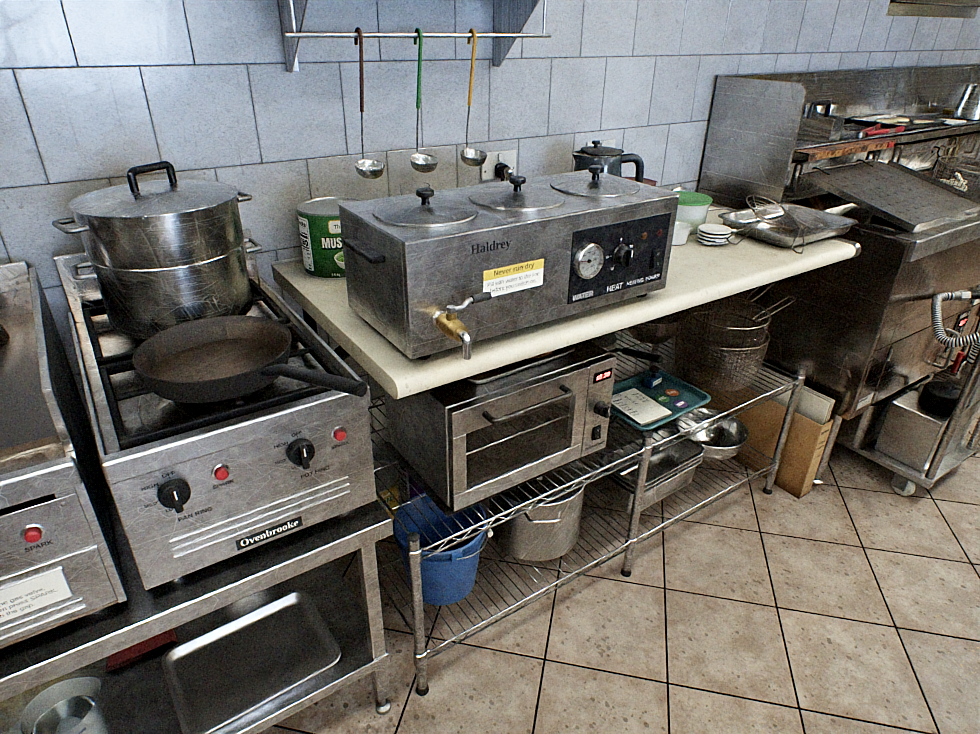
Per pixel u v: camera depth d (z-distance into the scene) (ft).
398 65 4.974
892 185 6.882
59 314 4.368
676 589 5.963
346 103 4.870
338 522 3.850
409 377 3.514
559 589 5.938
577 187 4.205
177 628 4.719
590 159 5.602
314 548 3.659
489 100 5.544
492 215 3.672
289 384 3.588
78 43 3.839
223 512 3.293
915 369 7.182
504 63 5.478
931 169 8.737
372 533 3.842
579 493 5.479
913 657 5.358
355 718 4.816
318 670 4.344
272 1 4.318
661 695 5.019
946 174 8.781
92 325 3.967
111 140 4.129
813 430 6.738
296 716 4.822
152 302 3.655
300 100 4.676
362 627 4.753
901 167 7.322
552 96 5.889
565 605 5.777
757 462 7.460
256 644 4.602
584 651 5.359
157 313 3.690
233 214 3.827
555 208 3.831
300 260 5.136
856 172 7.052
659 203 4.145
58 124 3.943
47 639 3.101
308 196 4.998
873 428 7.435
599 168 4.256
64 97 3.906
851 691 5.076
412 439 4.832
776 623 5.640
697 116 7.063
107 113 4.059
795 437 6.943
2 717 4.104
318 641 4.633
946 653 5.397
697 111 7.031
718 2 6.555
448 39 5.114
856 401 6.600
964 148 9.154
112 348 3.939
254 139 4.609
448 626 5.011
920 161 8.574
